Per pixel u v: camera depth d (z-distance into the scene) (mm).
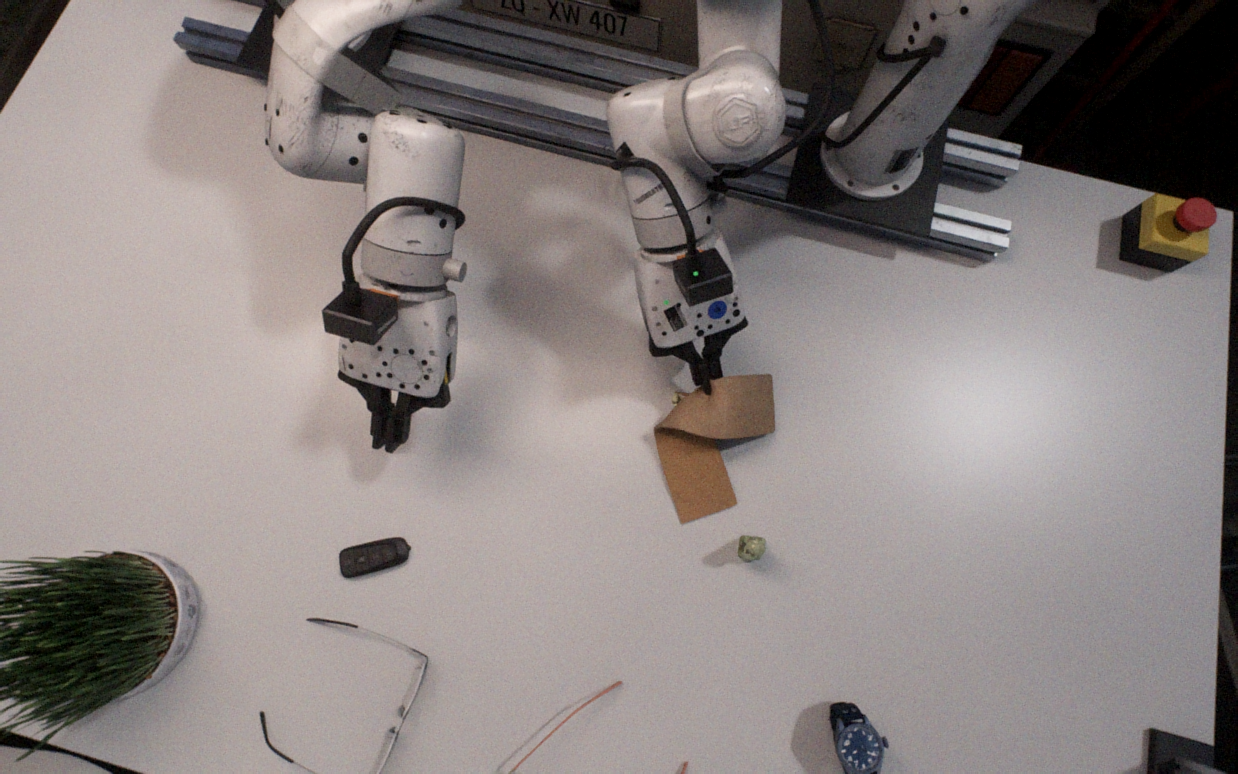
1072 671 678
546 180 817
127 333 757
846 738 610
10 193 802
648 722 659
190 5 878
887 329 773
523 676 668
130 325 760
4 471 714
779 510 716
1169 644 686
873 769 601
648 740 655
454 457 726
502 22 830
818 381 755
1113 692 673
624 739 655
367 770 644
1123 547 711
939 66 573
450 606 685
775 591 694
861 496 721
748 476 725
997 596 696
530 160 825
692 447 710
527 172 820
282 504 710
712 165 559
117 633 625
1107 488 728
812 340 768
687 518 709
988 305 783
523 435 733
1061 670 678
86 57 854
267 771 643
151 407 735
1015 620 690
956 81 589
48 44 859
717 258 544
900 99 627
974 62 565
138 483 713
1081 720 666
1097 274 795
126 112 834
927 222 759
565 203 810
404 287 553
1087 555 708
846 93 803
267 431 730
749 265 792
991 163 787
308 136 493
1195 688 675
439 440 730
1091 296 788
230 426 731
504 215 804
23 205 798
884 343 768
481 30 835
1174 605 696
